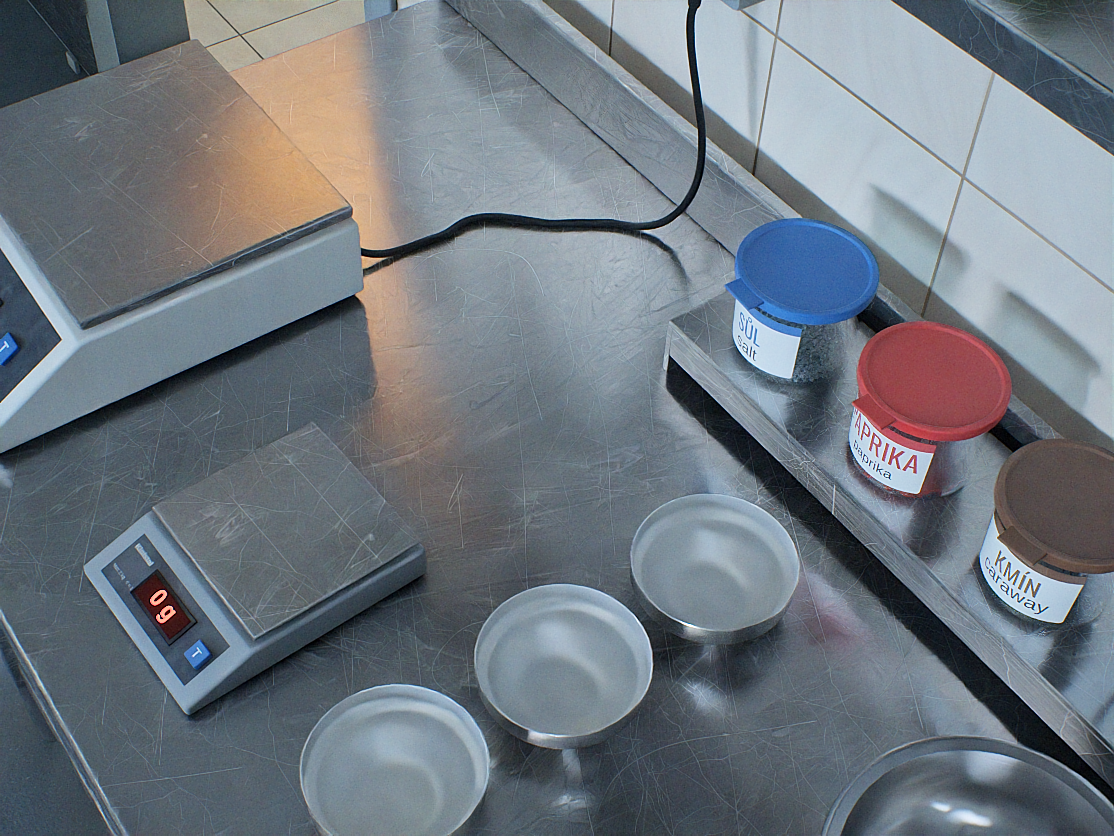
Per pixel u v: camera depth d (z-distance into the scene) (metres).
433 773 1.000
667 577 1.109
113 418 1.199
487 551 1.127
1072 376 1.128
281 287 1.228
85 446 1.179
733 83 1.322
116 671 1.048
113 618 1.076
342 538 1.078
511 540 1.135
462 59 1.529
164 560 1.073
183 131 1.280
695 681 1.060
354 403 1.219
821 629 1.092
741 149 1.354
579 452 1.194
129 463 1.170
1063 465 1.021
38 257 1.172
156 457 1.175
